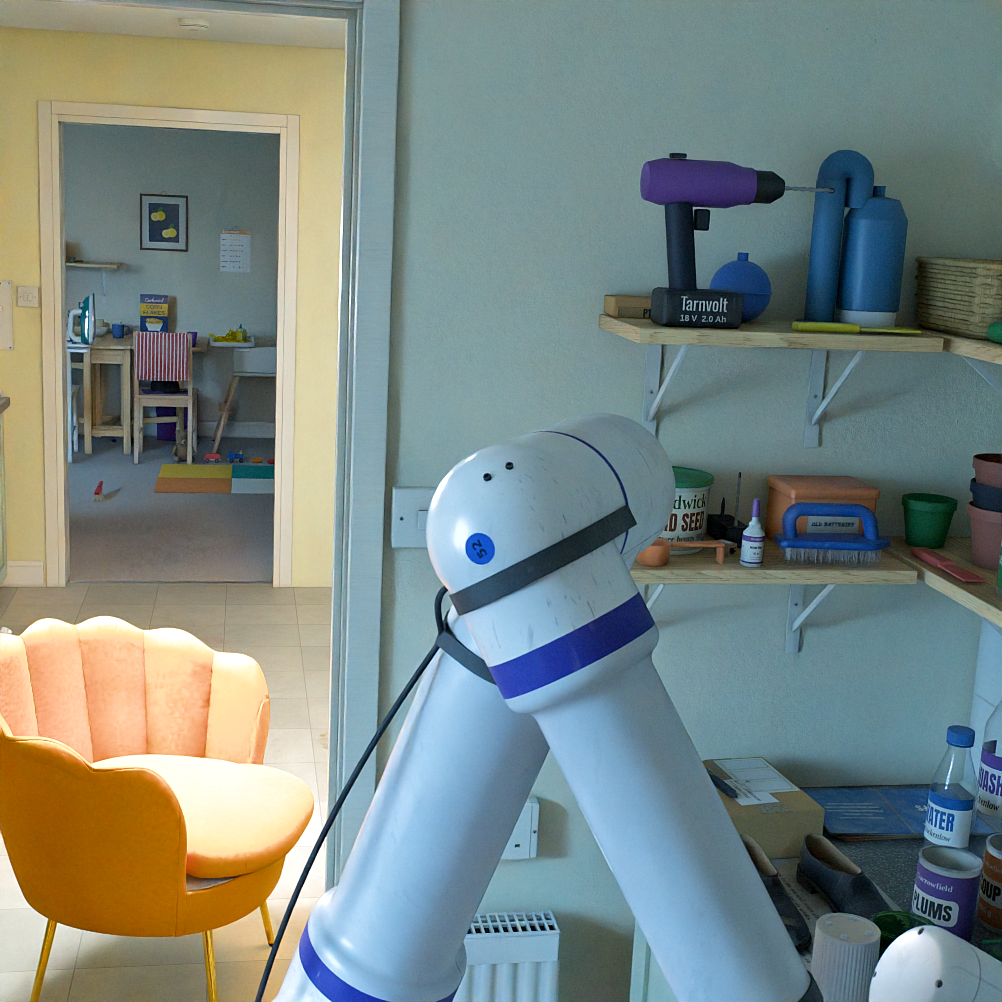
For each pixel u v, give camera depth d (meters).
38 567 6.442
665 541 1.960
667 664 2.188
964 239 2.126
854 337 1.896
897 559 2.081
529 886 2.228
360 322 1.983
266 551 7.303
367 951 1.307
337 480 2.068
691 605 2.175
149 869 2.895
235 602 6.375
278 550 6.611
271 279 10.419
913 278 2.125
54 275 6.187
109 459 9.527
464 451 2.063
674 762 1.049
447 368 2.033
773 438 2.140
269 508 8.295
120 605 6.244
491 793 1.249
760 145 2.043
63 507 6.402
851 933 1.595
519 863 2.216
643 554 1.932
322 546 6.659
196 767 3.309
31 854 2.945
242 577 6.791
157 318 10.211
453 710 1.230
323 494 6.608
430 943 1.305
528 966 2.146
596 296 2.048
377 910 1.295
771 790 2.068
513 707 1.066
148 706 3.505
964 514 2.221
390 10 1.903
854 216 1.980
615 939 2.273
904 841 2.090
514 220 2.006
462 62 1.948
